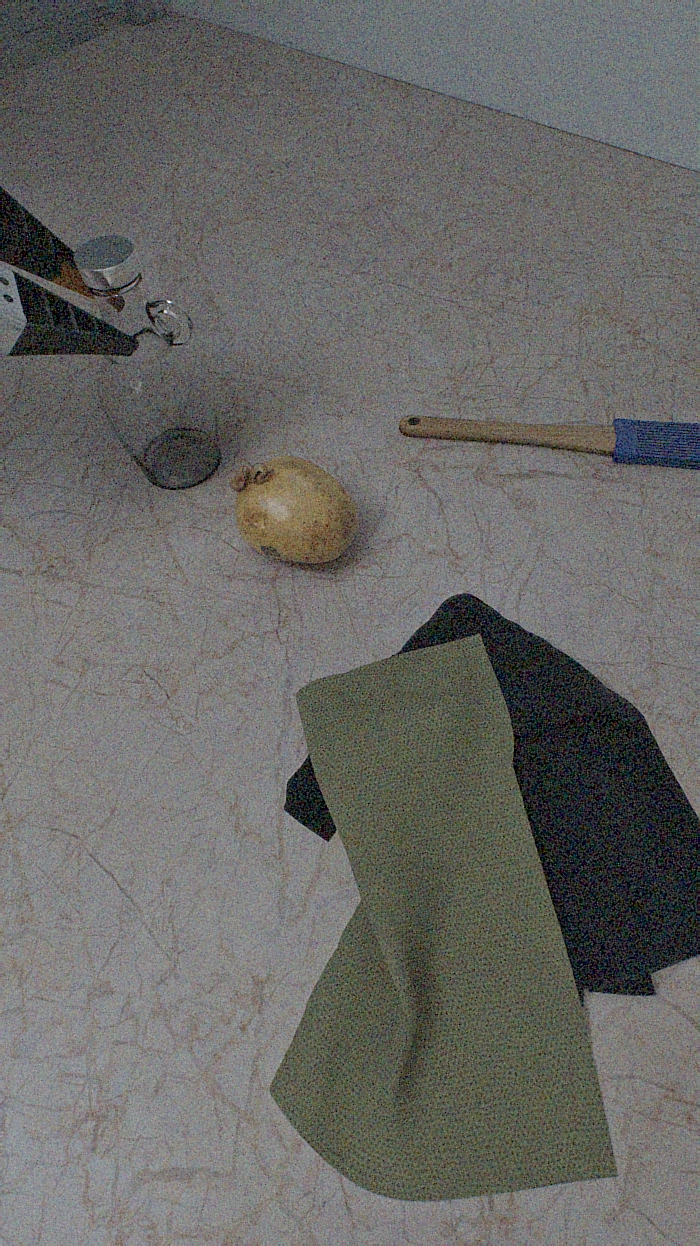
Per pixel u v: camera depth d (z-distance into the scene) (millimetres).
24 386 540
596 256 588
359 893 314
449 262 595
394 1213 269
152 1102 292
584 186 646
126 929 328
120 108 784
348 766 335
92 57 863
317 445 489
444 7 696
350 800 327
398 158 692
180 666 401
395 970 287
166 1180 278
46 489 481
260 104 771
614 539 432
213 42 867
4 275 313
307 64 818
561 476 462
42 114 787
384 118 738
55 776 370
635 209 622
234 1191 275
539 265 586
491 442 481
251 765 368
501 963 305
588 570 421
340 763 337
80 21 1677
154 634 414
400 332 549
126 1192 277
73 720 387
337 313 566
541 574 421
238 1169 279
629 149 674
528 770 340
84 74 838
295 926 325
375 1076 282
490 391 508
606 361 518
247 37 869
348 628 409
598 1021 299
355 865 314
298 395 517
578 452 472
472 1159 275
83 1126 289
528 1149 276
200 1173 279
